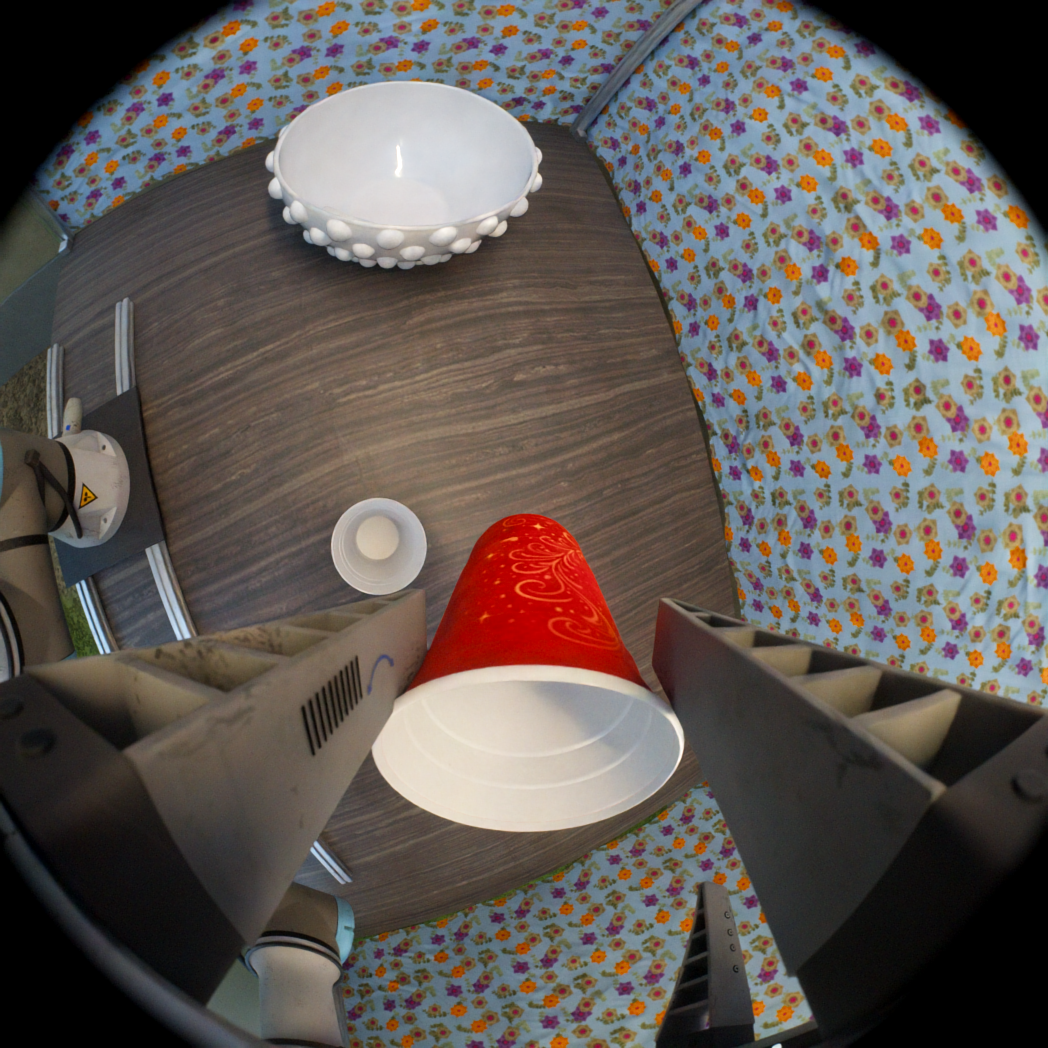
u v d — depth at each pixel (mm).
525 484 471
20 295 356
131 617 310
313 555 392
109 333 266
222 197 294
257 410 358
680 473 553
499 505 461
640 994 263
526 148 308
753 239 349
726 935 101
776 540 498
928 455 257
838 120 148
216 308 324
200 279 308
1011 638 178
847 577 397
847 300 276
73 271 212
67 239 179
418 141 334
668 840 538
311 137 251
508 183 353
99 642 276
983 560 210
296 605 387
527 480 471
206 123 197
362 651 63
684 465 555
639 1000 253
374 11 138
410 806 442
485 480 454
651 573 544
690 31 177
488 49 250
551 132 447
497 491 459
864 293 253
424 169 367
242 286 332
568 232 470
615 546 520
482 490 453
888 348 260
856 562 377
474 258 428
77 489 207
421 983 326
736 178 310
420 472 428
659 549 546
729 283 416
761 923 303
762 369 428
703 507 574
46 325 576
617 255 500
